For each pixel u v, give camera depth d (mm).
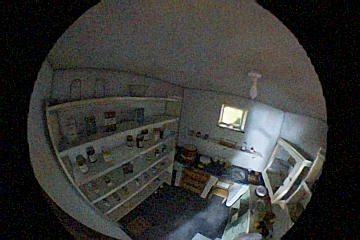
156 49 354
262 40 101
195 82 1156
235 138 1553
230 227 695
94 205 411
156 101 1268
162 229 899
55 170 139
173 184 2002
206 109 1730
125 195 847
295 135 547
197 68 604
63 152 241
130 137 937
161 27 178
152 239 668
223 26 129
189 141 2082
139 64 576
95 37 124
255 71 329
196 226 987
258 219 411
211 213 1245
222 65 442
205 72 663
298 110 410
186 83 1334
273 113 1046
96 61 344
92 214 294
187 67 617
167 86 1398
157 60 512
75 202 182
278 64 153
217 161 1766
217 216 1154
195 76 851
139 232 741
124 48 297
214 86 1168
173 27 180
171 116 1478
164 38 254
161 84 1266
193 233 844
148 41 270
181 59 477
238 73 477
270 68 223
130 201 1022
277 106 865
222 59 365
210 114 1713
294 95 258
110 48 257
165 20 141
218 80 814
